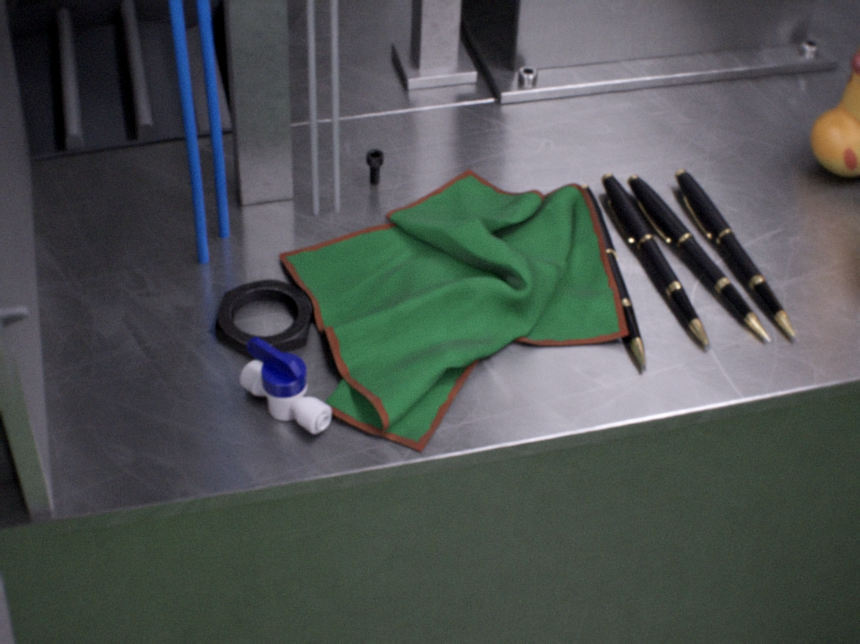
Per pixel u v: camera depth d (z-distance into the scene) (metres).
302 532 0.697
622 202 0.771
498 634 0.812
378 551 0.724
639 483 0.742
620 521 0.762
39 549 0.656
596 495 0.739
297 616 0.748
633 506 0.756
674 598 0.837
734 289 0.727
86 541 0.660
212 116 0.699
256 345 0.650
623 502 0.750
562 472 0.717
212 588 0.711
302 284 0.723
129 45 0.892
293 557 0.710
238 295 0.712
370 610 0.761
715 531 0.796
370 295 0.724
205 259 0.739
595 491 0.736
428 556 0.739
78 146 0.827
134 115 0.868
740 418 0.725
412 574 0.747
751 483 0.771
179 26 0.637
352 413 0.663
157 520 0.663
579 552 0.773
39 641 0.707
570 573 0.786
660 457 0.730
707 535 0.797
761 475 0.768
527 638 0.824
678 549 0.799
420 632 0.789
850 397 0.739
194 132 0.681
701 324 0.710
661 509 0.765
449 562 0.747
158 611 0.714
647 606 0.835
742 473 0.762
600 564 0.788
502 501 0.721
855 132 0.790
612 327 0.709
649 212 0.775
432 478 0.693
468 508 0.718
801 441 0.756
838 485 0.798
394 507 0.701
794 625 0.906
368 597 0.751
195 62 0.933
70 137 0.821
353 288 0.729
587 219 0.760
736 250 0.749
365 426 0.659
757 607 0.874
